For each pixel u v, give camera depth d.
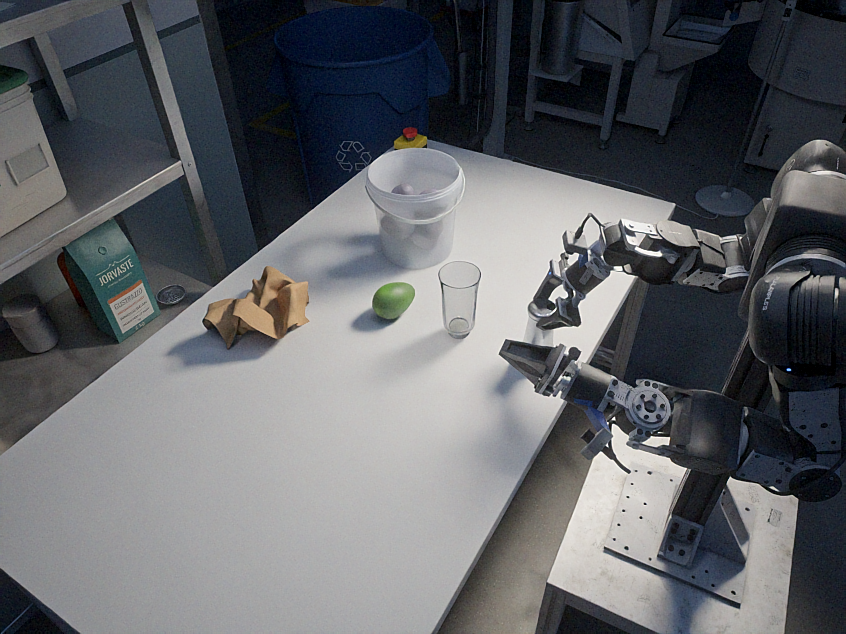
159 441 1.128
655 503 1.324
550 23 2.927
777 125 2.924
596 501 1.342
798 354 0.699
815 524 1.797
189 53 1.955
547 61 3.047
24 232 1.301
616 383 0.809
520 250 1.496
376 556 0.961
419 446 1.103
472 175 1.746
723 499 1.218
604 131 3.306
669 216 1.583
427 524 0.996
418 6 2.775
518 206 1.630
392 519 1.004
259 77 4.185
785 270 0.734
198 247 2.260
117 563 0.965
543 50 3.041
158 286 1.859
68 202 1.379
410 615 0.896
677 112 3.507
